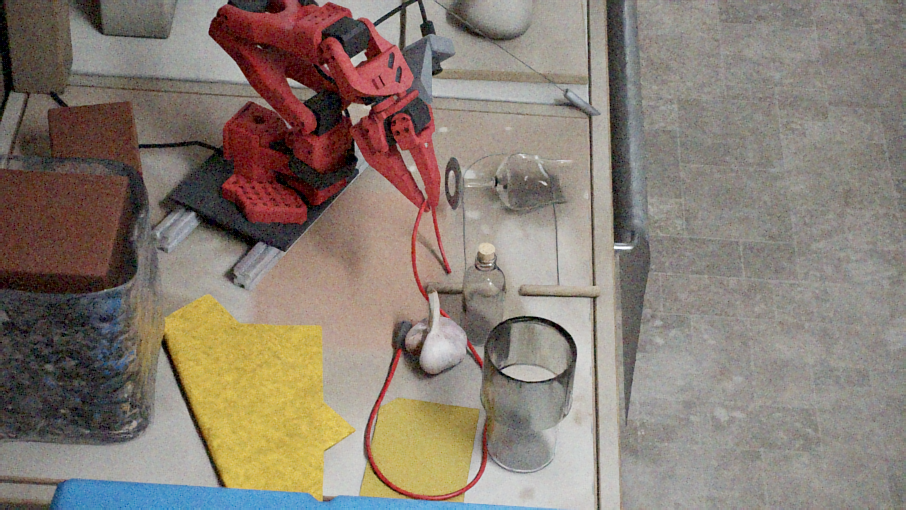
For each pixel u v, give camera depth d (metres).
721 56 3.648
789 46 3.679
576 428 1.855
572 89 2.220
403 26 2.288
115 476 1.786
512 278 1.996
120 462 1.798
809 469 2.936
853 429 2.998
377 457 1.815
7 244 1.722
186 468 1.797
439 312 1.879
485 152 2.134
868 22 3.745
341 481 1.795
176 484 1.783
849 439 2.983
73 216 1.752
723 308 3.172
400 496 1.783
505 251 2.024
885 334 3.148
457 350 1.877
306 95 2.192
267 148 1.986
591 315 1.964
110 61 2.215
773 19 3.738
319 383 1.873
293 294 1.964
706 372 3.068
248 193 1.999
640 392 3.031
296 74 1.950
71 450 1.805
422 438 1.834
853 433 2.992
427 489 1.790
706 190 3.376
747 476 2.921
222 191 2.013
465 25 2.274
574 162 2.130
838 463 2.948
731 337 3.126
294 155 1.952
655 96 3.553
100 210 1.759
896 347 3.128
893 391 3.059
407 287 1.979
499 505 1.614
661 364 3.076
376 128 1.851
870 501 2.898
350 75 1.839
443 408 1.862
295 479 1.789
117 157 2.004
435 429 1.843
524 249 2.027
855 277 3.239
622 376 3.054
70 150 2.008
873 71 3.637
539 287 1.974
